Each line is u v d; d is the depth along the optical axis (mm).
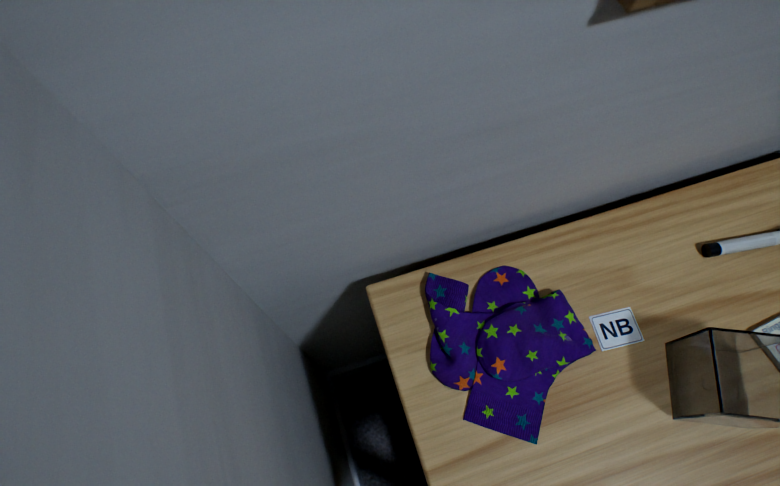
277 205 360
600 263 537
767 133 560
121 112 234
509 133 372
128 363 208
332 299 605
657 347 500
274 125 279
